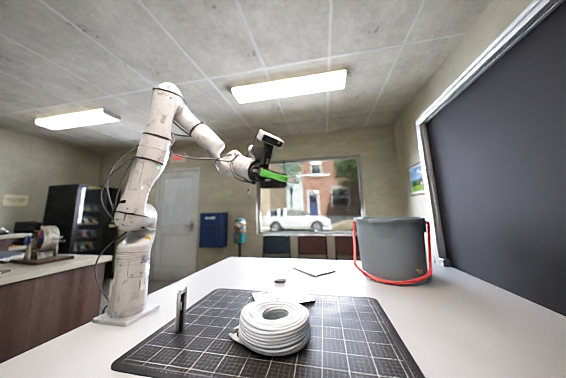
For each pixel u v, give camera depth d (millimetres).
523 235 680
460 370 389
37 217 3580
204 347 467
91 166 4468
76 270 1370
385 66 2026
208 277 993
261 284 881
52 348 479
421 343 470
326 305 664
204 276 1011
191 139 3883
